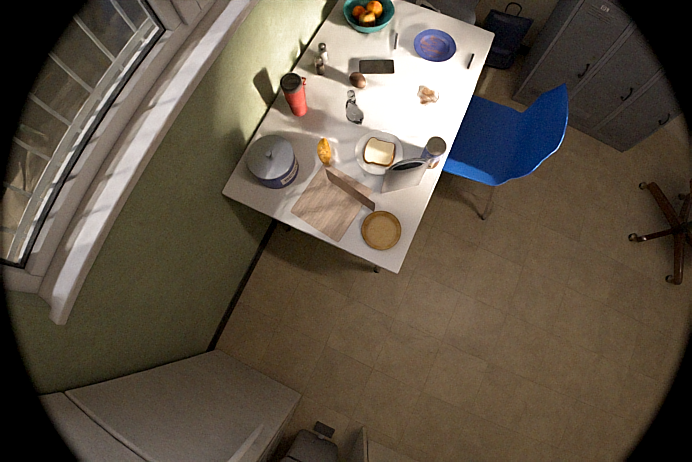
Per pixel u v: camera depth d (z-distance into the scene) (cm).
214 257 137.0
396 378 169.9
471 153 149.1
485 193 191.6
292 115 124.7
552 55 159.0
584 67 154.9
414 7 136.0
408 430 163.6
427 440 162.1
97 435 63.5
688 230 165.8
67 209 67.7
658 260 178.8
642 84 141.7
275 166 108.4
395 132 121.8
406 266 183.1
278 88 128.2
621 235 183.3
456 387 167.8
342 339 175.2
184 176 96.8
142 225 87.4
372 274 182.6
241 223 148.5
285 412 133.5
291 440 164.0
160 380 107.0
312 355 173.8
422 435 162.8
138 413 82.0
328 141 121.7
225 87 96.9
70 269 67.3
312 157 120.4
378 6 127.5
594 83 160.3
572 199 189.3
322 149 115.7
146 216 87.6
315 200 116.3
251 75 106.9
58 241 68.1
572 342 170.6
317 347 174.6
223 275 152.8
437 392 167.6
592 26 131.1
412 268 182.8
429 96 124.9
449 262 183.0
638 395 161.2
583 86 166.2
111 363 94.9
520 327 173.7
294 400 151.9
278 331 177.1
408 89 125.9
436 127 121.8
